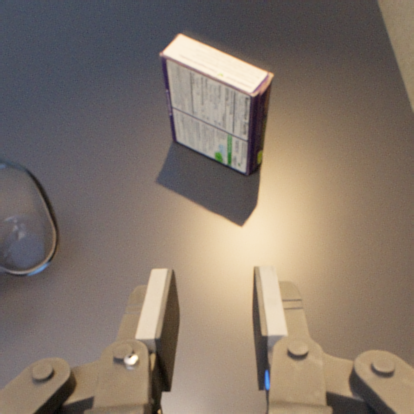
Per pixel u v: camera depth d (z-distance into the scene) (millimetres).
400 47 456
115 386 82
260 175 329
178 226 316
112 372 85
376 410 79
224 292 295
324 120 345
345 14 388
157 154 341
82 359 283
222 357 279
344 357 275
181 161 338
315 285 294
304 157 333
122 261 308
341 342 278
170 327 112
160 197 326
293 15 391
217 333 285
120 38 392
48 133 355
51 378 85
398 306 285
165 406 269
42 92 372
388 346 276
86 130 354
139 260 308
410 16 431
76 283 304
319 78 362
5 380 281
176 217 319
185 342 284
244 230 312
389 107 347
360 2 393
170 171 335
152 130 351
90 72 378
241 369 275
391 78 358
